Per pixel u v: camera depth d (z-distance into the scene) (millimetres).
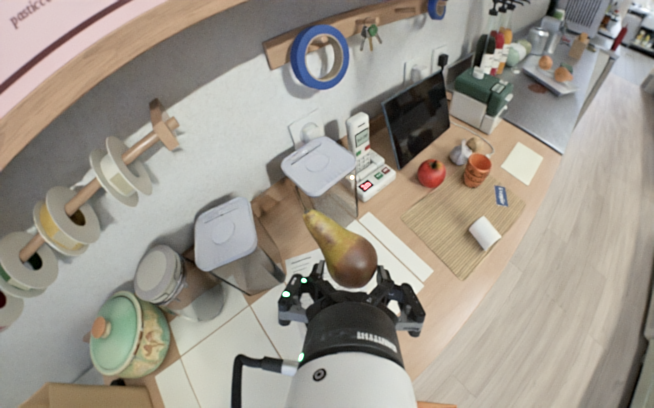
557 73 683
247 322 430
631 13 2408
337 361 111
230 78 349
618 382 640
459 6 568
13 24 64
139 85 262
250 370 375
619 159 1387
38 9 69
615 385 639
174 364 391
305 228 535
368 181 541
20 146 91
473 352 986
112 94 242
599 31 968
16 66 76
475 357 969
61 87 96
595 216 1187
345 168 390
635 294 830
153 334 350
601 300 898
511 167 525
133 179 237
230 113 389
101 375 423
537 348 896
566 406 686
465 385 905
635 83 2042
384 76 575
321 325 151
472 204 490
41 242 195
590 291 950
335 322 147
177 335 428
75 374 427
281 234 537
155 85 278
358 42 458
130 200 254
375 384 96
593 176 1365
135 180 241
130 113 275
